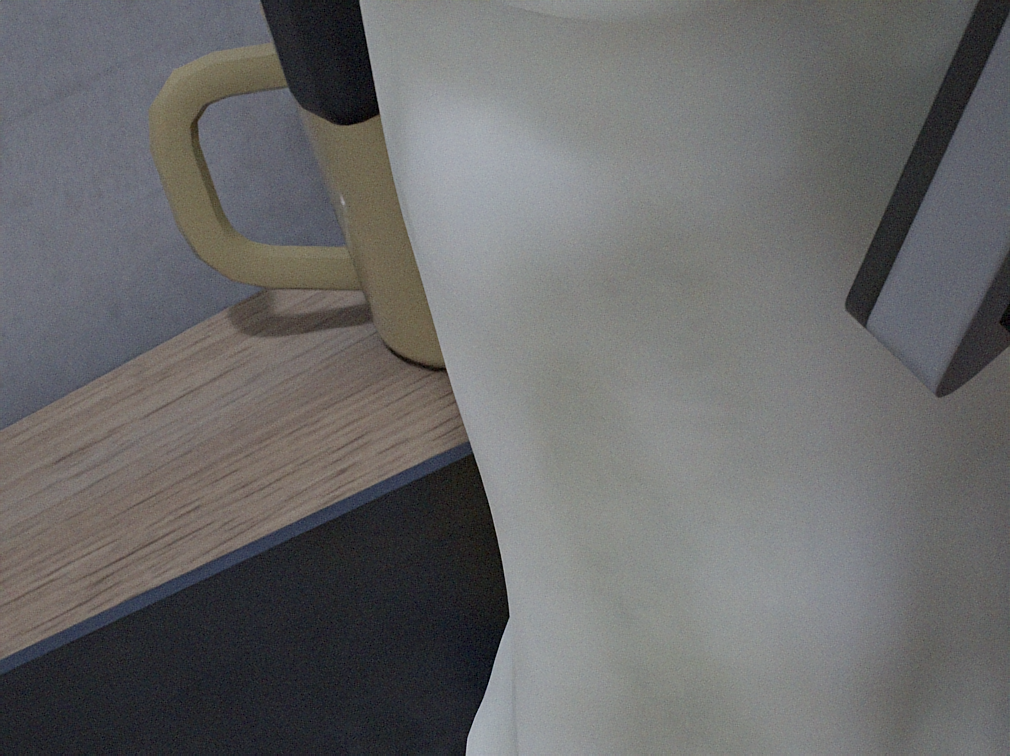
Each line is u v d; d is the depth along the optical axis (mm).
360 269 703
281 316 750
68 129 747
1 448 730
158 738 592
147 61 752
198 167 701
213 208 706
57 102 743
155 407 727
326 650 602
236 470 691
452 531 628
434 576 615
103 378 747
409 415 692
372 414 697
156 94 757
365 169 673
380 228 682
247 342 743
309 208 792
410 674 588
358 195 681
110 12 743
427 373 706
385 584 617
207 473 694
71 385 770
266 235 787
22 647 651
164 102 692
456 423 683
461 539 624
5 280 750
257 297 762
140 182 762
